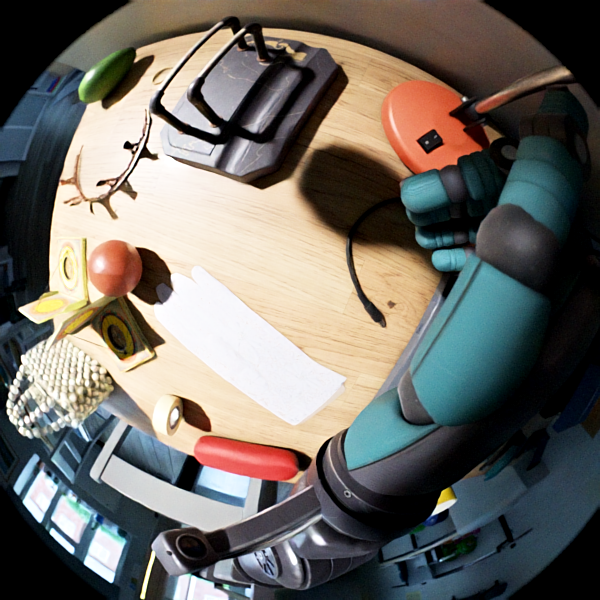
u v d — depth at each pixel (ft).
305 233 0.630
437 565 2.042
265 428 0.883
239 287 0.680
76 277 0.623
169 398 0.756
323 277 0.672
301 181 0.579
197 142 0.461
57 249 0.571
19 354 2.072
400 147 0.491
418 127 0.445
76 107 1.453
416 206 0.220
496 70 0.198
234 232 0.625
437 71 0.398
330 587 3.210
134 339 0.714
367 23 0.265
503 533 1.355
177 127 0.405
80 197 0.501
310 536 0.195
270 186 0.583
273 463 0.822
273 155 0.500
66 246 0.573
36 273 2.891
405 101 0.418
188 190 0.576
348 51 0.394
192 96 0.282
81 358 0.724
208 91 0.398
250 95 0.419
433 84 0.380
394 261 0.655
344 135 0.528
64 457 3.287
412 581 1.799
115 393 0.860
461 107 0.348
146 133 0.485
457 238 0.268
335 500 0.208
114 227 0.596
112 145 0.477
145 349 0.728
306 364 0.759
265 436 0.902
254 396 0.808
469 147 0.446
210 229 0.620
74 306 0.592
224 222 0.615
